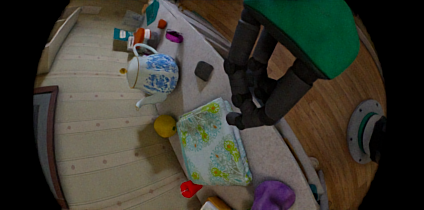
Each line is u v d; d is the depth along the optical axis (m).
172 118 0.406
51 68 0.224
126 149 0.354
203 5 1.337
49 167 0.112
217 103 0.266
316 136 0.731
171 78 0.353
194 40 0.357
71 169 0.189
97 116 0.339
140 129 0.432
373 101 0.359
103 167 0.270
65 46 0.311
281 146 0.222
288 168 0.212
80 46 0.394
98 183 0.232
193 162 0.319
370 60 0.337
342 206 0.461
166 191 0.354
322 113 0.700
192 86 0.371
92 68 0.408
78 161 0.220
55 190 0.091
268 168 0.239
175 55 0.421
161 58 0.339
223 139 0.259
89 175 0.225
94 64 0.425
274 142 0.231
